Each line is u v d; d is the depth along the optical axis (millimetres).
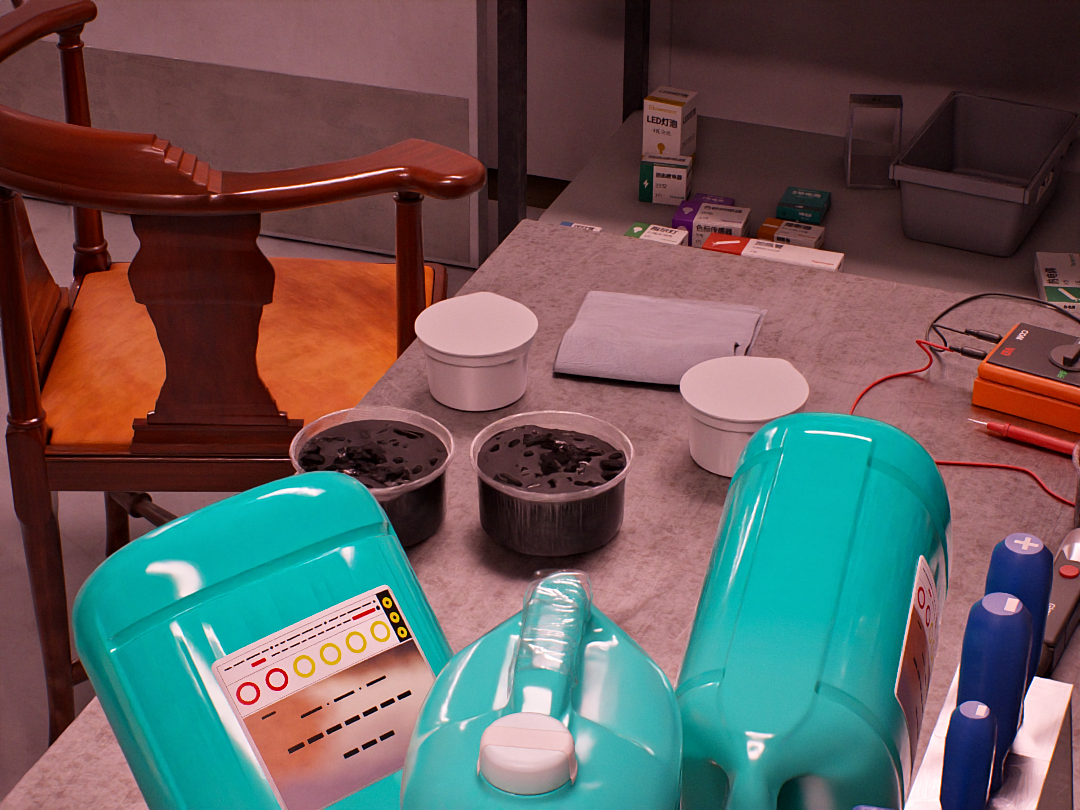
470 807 1034
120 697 1246
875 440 1317
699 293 1994
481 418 1811
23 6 2682
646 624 1576
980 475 1743
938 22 3639
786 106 3798
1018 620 1043
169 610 1235
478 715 1081
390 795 1235
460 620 1579
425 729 1107
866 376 1871
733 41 3777
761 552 1274
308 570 1262
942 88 3688
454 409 1823
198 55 3767
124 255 3841
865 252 3325
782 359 1778
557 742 1031
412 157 2325
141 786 1262
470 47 3601
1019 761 1111
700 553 1651
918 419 1813
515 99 3214
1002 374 1809
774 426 1343
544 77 3931
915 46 3671
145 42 3787
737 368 1766
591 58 3883
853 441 1314
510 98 3216
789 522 1282
